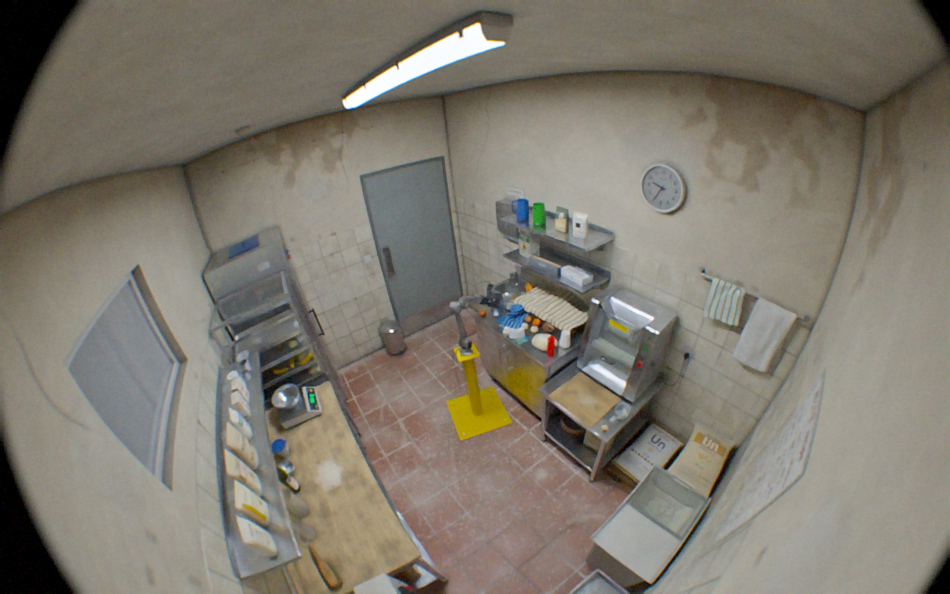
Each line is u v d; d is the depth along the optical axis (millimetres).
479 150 3019
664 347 2034
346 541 1225
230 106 810
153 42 150
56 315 227
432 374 3504
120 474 332
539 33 820
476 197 3399
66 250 292
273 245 2120
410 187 3348
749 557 434
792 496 450
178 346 1115
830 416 485
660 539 1262
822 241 1040
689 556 953
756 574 337
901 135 245
